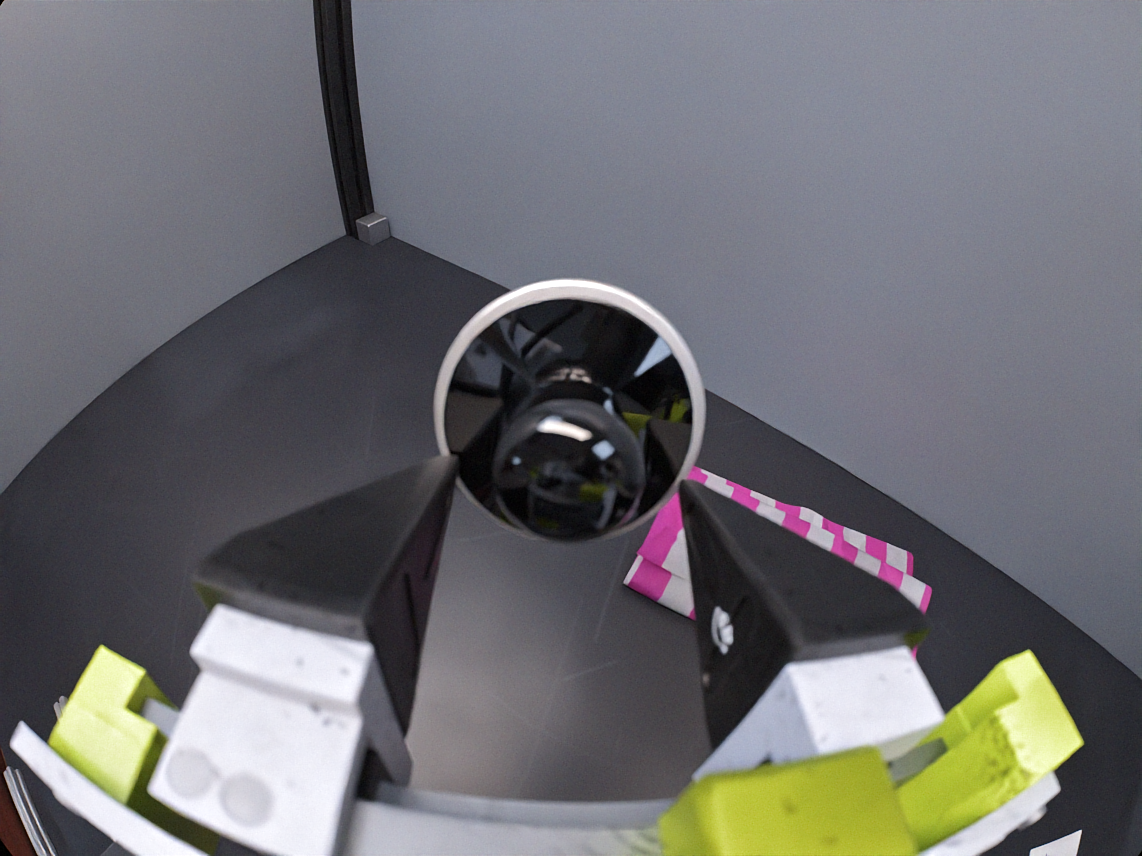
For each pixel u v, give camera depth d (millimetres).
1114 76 75
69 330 338
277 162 500
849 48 203
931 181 224
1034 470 267
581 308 100
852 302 319
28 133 167
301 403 426
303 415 416
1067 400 221
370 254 625
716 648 74
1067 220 164
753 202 323
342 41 433
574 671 286
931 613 309
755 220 332
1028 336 227
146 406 407
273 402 424
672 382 104
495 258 550
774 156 289
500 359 102
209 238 474
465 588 320
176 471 356
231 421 403
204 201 439
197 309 508
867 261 291
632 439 72
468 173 487
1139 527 189
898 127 217
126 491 331
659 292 436
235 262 528
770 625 58
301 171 540
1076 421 220
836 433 397
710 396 465
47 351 315
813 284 332
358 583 51
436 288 566
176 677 234
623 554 347
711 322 419
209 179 428
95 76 208
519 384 103
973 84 162
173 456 367
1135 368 161
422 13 365
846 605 57
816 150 266
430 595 80
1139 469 180
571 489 68
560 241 472
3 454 278
